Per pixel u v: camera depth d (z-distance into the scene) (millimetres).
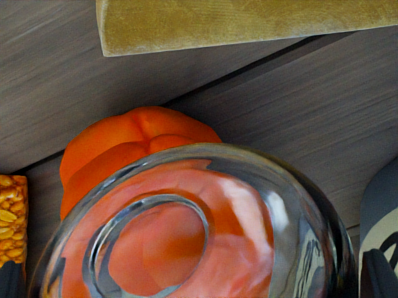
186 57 420
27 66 426
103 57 421
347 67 423
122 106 445
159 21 360
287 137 460
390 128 454
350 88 433
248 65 431
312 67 424
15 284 179
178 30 363
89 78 431
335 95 437
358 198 495
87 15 402
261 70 427
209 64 423
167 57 420
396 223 448
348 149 466
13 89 437
